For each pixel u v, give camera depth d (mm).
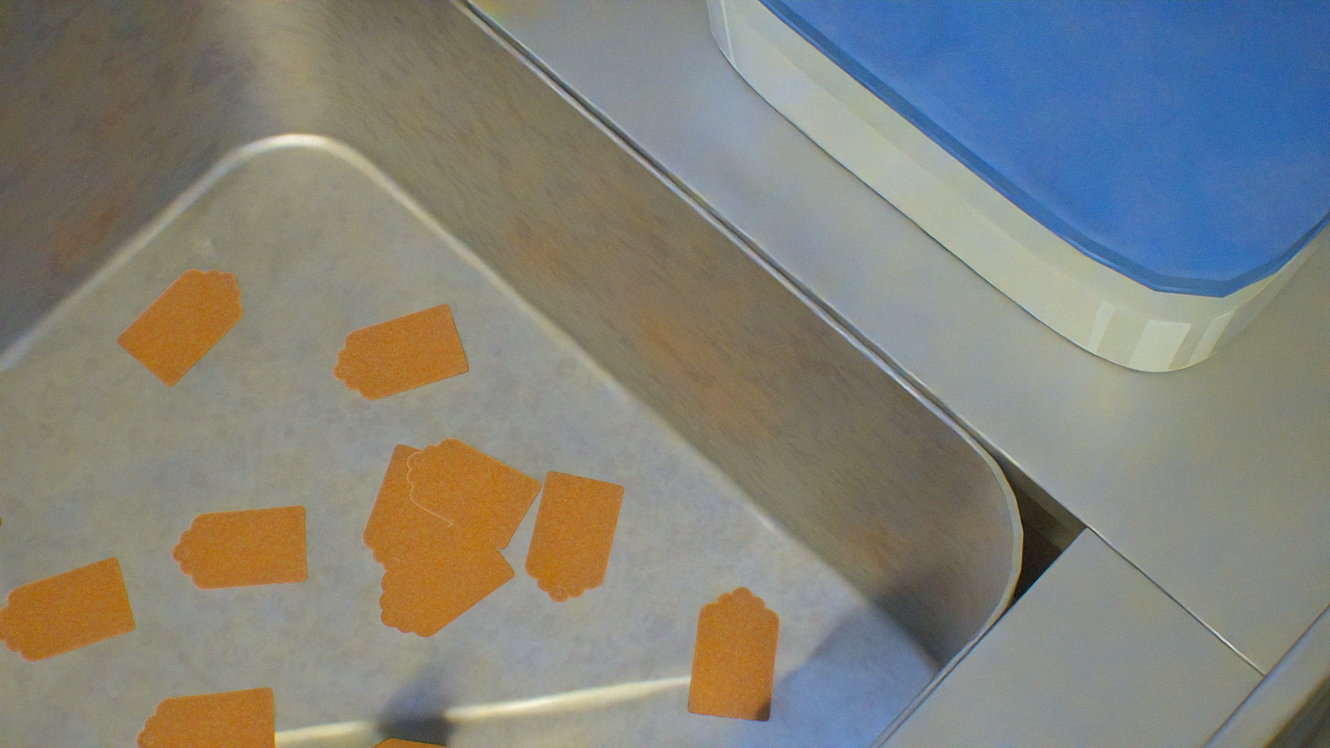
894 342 882
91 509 1074
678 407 1064
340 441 1085
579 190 972
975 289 889
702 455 1080
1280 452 867
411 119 1054
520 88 943
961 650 847
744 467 1057
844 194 902
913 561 991
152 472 1080
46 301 1098
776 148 908
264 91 1103
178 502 1075
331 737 1039
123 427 1087
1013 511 864
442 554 1066
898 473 938
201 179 1126
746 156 907
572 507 1074
